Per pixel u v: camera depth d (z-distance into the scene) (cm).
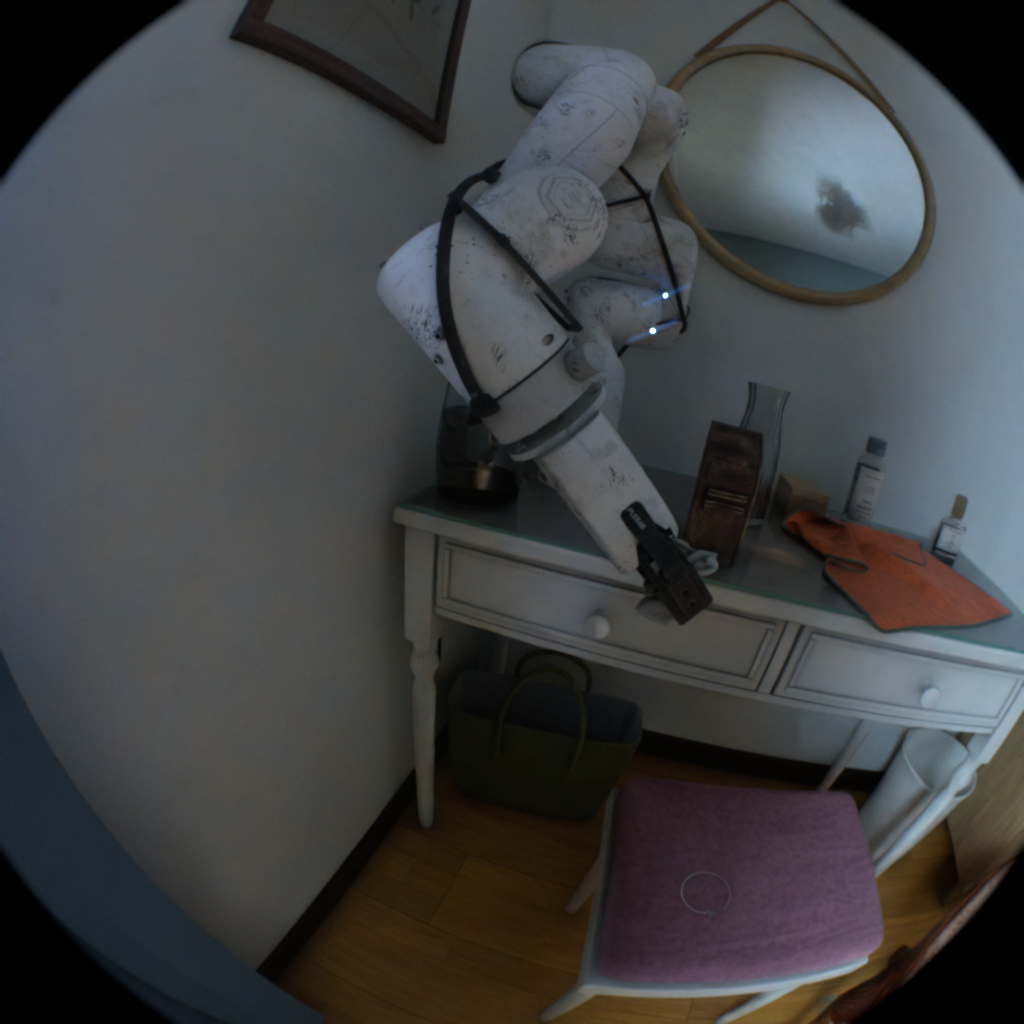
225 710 40.5
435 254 22.8
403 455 65.7
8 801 8.8
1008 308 50.7
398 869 76.3
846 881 35.1
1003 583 67.1
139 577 29.5
